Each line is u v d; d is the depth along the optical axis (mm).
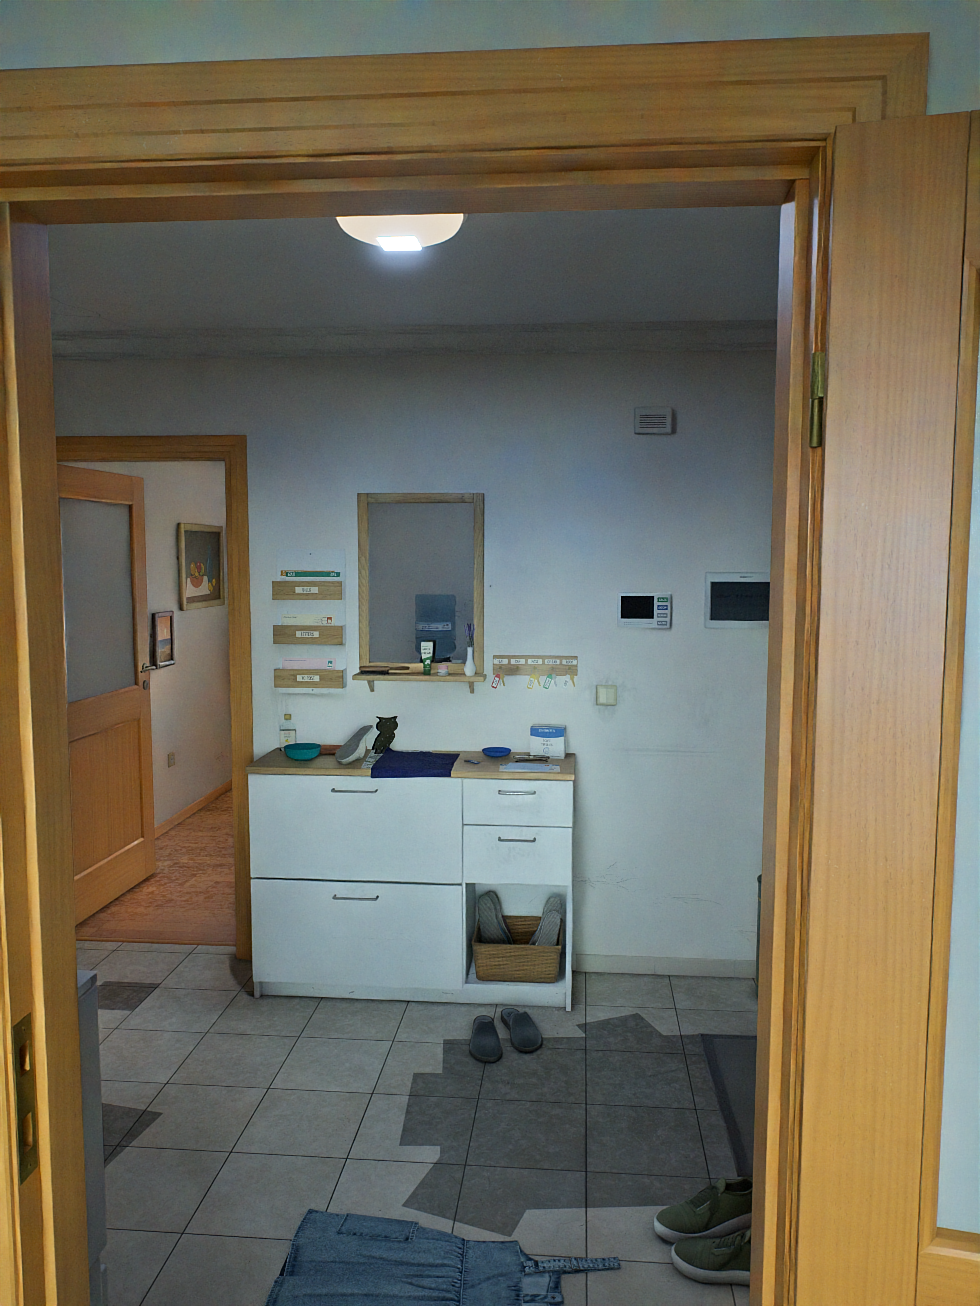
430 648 3835
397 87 948
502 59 938
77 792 4419
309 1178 2642
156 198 1044
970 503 886
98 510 4579
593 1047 3351
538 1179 2641
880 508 902
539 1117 2932
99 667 4607
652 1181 2634
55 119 982
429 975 3628
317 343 3787
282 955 3669
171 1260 2334
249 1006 3648
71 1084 1203
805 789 992
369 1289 2217
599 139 943
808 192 985
